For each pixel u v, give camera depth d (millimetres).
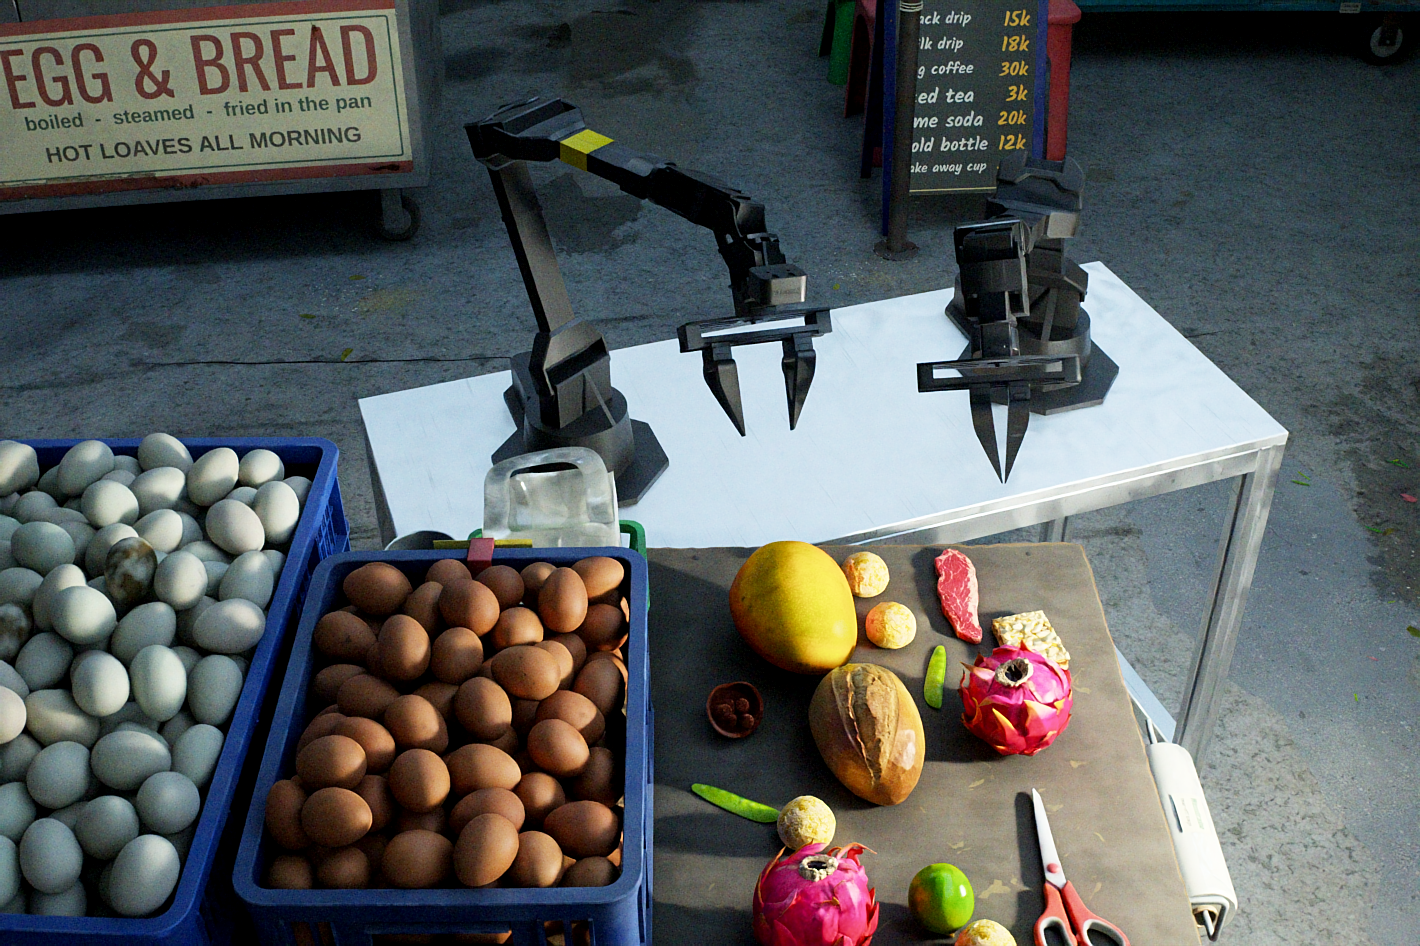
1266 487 2023
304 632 1320
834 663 1501
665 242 3944
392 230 3939
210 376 3461
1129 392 2052
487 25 5214
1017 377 1432
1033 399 2022
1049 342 1999
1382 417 3304
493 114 1710
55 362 3518
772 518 1840
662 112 4597
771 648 1504
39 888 1090
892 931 1301
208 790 1229
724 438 1971
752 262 1511
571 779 1264
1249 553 2089
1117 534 2987
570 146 1637
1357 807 2418
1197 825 1472
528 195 1771
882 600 1642
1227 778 2478
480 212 4089
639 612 1340
